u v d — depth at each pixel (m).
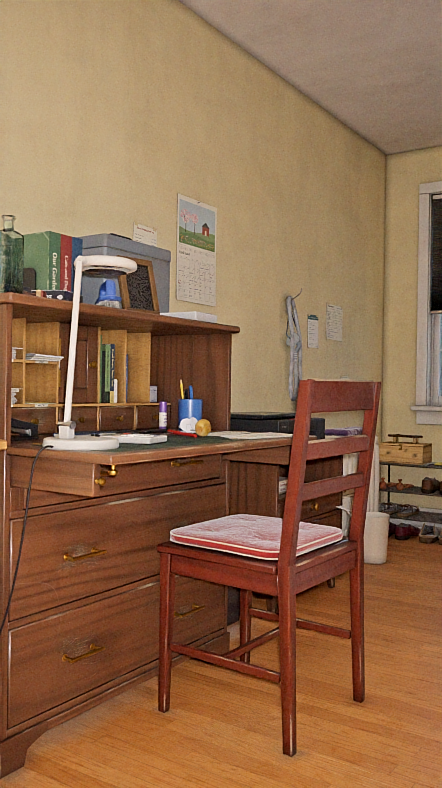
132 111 2.736
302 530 2.025
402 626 2.739
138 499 2.015
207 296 3.155
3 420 1.634
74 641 1.820
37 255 2.053
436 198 4.671
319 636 2.613
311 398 1.725
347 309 4.370
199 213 3.097
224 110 3.246
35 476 1.605
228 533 1.949
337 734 1.868
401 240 4.786
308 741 1.828
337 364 4.267
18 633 1.672
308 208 3.930
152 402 2.500
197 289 3.094
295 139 3.796
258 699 2.072
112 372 2.287
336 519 3.227
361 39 3.259
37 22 2.348
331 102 3.974
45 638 1.740
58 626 1.774
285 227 3.724
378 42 3.284
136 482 2.006
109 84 2.631
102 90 2.601
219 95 3.212
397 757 1.755
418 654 2.448
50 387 2.087
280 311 3.695
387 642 2.561
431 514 4.467
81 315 1.882
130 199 2.735
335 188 4.205
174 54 2.942
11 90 2.267
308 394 1.712
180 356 2.488
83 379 2.171
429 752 1.782
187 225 3.028
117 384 2.328
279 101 3.651
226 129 3.262
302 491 1.748
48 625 1.747
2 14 2.233
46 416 2.041
